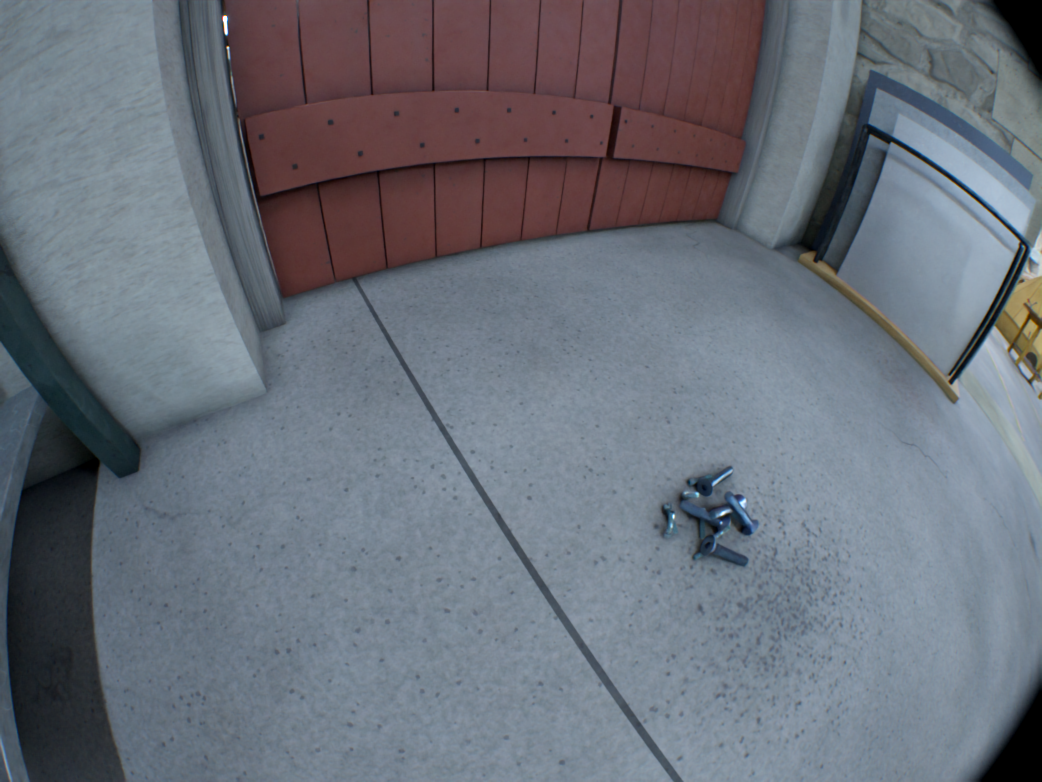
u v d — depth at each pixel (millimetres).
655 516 365
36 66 88
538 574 327
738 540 332
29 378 223
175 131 237
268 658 254
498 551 345
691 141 771
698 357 557
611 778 176
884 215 619
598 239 872
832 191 918
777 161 827
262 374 492
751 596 282
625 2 451
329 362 534
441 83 492
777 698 192
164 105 204
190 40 241
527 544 350
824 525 324
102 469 374
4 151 116
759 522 344
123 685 190
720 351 571
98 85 149
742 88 716
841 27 356
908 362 595
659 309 653
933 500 293
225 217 433
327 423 454
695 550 331
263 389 481
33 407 226
